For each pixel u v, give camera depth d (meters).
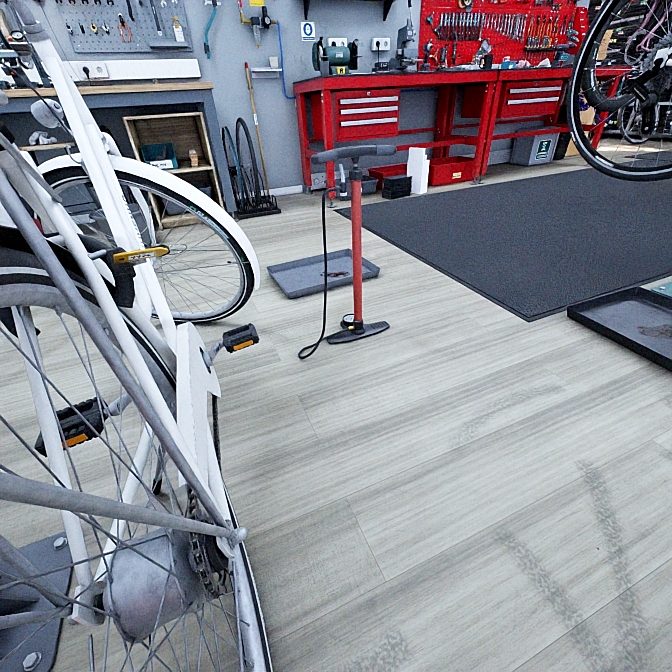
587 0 3.677
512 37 3.530
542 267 1.721
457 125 3.754
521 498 0.759
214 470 0.461
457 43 3.368
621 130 4.989
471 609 0.600
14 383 1.185
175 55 2.634
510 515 0.729
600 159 1.285
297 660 0.557
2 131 0.348
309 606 0.616
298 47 2.906
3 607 0.610
